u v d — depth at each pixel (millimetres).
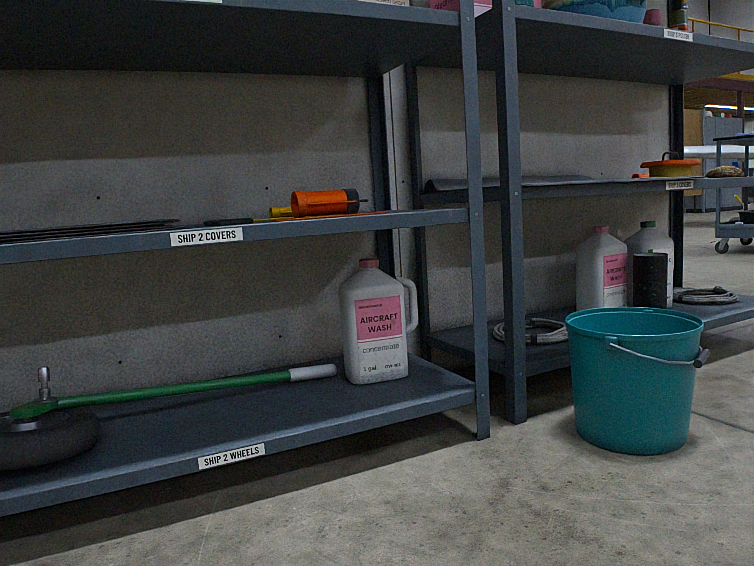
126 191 1280
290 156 1443
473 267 1161
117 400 1093
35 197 1198
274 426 1070
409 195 1607
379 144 1538
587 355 1118
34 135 1184
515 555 813
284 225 980
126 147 1270
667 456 1078
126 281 1301
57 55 1075
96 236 869
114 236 861
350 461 1160
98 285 1275
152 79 1277
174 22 953
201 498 1039
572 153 1863
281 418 1109
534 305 1859
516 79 1185
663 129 2053
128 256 1297
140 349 1331
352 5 990
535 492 987
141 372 1338
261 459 1193
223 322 1413
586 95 1865
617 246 1652
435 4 1514
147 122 1284
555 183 1226
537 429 1256
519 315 1257
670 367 1046
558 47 1435
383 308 1275
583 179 1814
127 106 1261
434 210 1123
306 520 946
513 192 1213
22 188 1185
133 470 911
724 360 1638
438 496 998
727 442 1113
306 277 1498
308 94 1446
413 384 1268
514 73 1181
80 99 1216
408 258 1628
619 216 1994
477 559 811
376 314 1272
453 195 1421
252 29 1027
